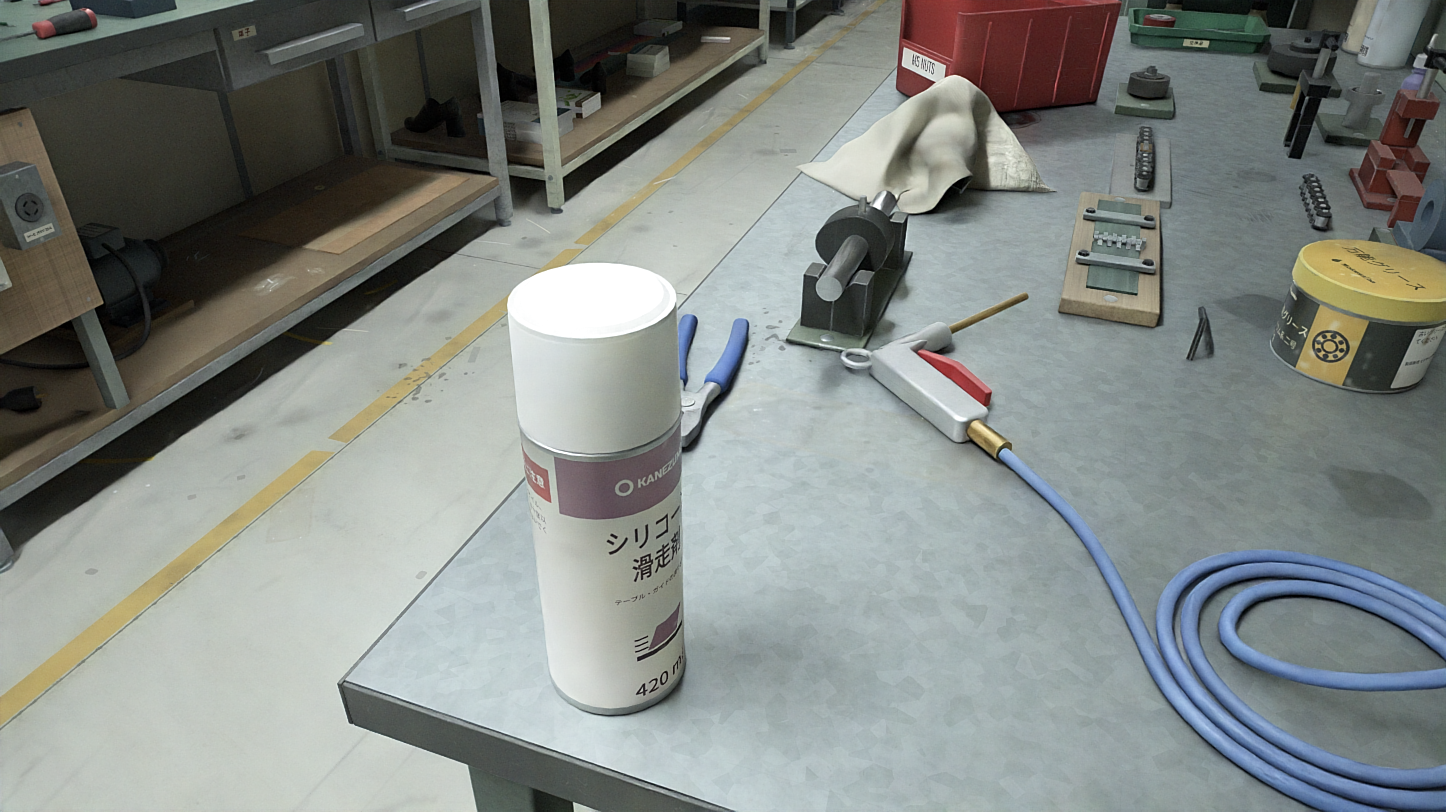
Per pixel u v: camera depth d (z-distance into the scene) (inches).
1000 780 16.78
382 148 127.49
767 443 25.14
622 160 140.68
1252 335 30.28
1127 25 67.72
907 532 22.24
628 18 191.18
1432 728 17.82
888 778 16.79
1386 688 17.01
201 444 80.70
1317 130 47.93
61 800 52.93
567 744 17.31
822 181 41.15
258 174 112.28
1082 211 37.28
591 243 115.86
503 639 19.38
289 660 61.31
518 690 18.31
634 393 14.26
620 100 143.80
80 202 92.82
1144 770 16.99
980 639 19.51
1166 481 23.96
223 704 58.40
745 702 18.13
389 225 103.35
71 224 66.39
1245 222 37.96
